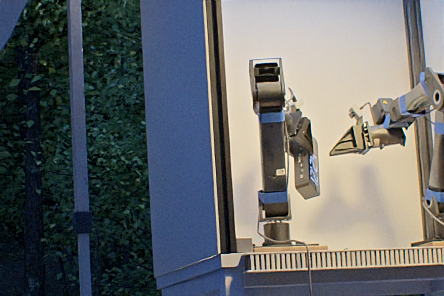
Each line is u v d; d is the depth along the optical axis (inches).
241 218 143.19
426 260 121.64
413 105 133.76
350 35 151.35
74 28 137.26
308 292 141.64
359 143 137.78
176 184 130.07
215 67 120.47
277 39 148.45
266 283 118.14
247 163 144.58
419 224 149.56
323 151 147.61
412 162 150.74
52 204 962.31
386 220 148.39
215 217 117.52
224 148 118.94
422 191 149.78
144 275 792.52
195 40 123.37
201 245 121.82
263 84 122.06
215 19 121.32
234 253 117.39
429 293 146.46
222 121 119.40
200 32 121.76
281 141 122.89
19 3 177.26
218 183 118.10
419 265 121.55
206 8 120.91
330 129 148.37
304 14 150.06
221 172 118.42
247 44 147.22
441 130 127.88
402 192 149.65
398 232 148.57
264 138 122.77
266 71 125.41
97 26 864.58
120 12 849.72
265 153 123.09
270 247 119.00
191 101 124.76
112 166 565.20
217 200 117.81
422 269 123.07
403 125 138.74
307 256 117.01
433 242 124.03
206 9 120.89
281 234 122.06
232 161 144.10
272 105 121.93
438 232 128.03
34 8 847.31
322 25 150.50
